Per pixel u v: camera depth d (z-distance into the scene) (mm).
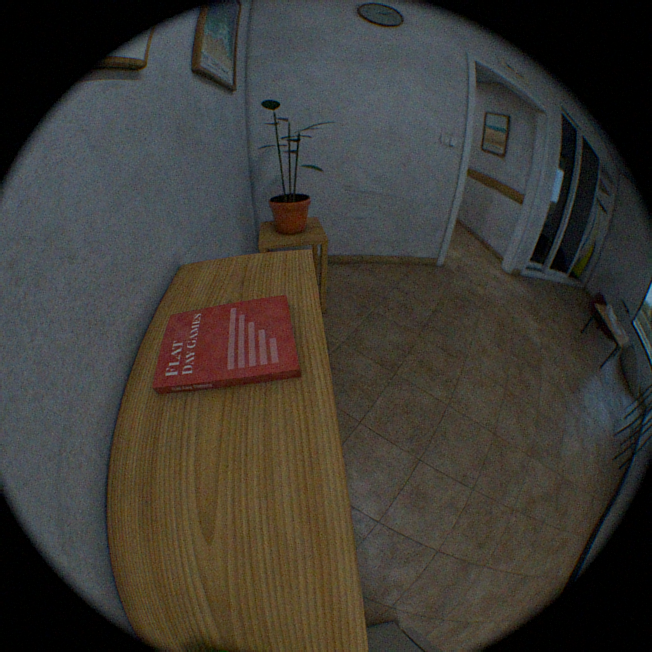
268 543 165
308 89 819
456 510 705
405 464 884
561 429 841
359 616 99
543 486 645
